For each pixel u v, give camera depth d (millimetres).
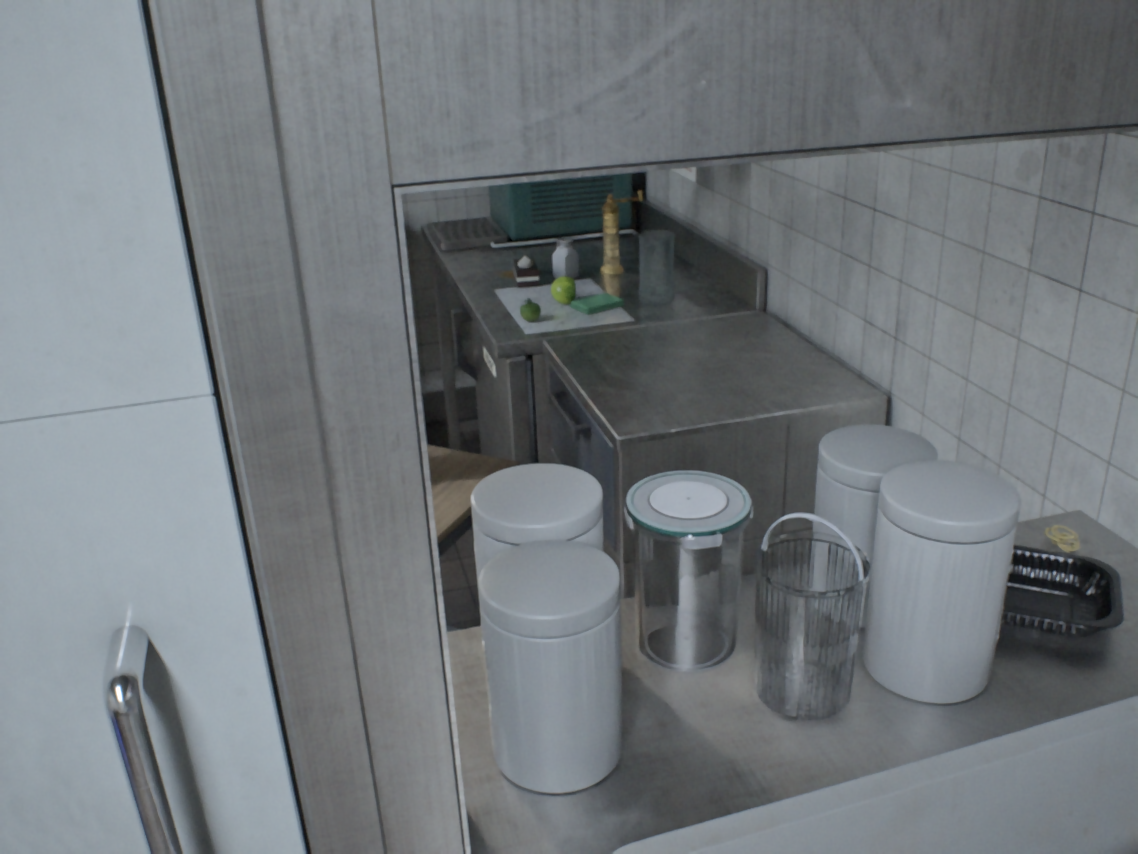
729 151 556
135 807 555
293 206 505
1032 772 689
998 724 921
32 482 522
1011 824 697
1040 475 1411
